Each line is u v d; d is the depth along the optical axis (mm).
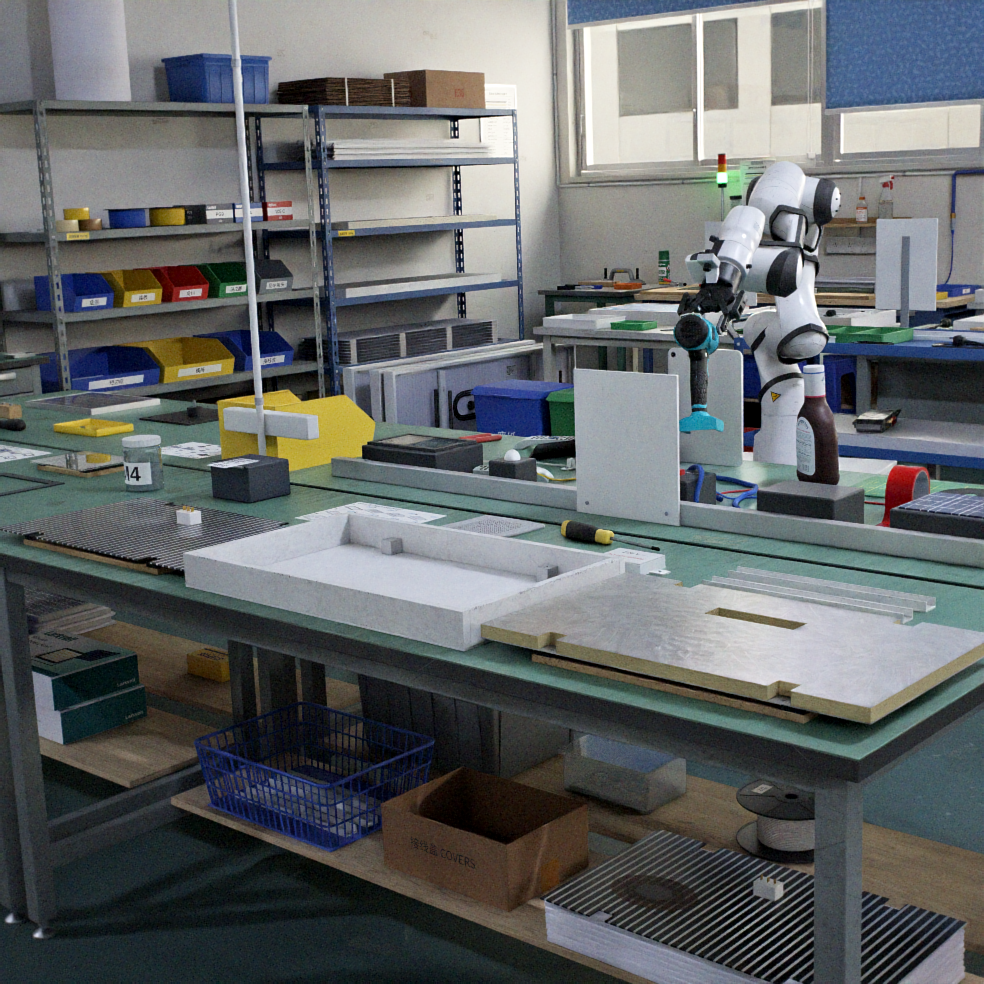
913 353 4547
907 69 7837
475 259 9031
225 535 2661
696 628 1953
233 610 2269
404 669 2092
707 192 8822
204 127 7451
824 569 2368
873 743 1639
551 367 6563
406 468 3141
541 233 9464
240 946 2853
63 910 3024
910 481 2651
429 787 2813
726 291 3093
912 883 2603
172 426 4095
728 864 2514
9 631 2776
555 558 2341
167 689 3775
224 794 3099
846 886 1672
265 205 7269
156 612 2462
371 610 2123
